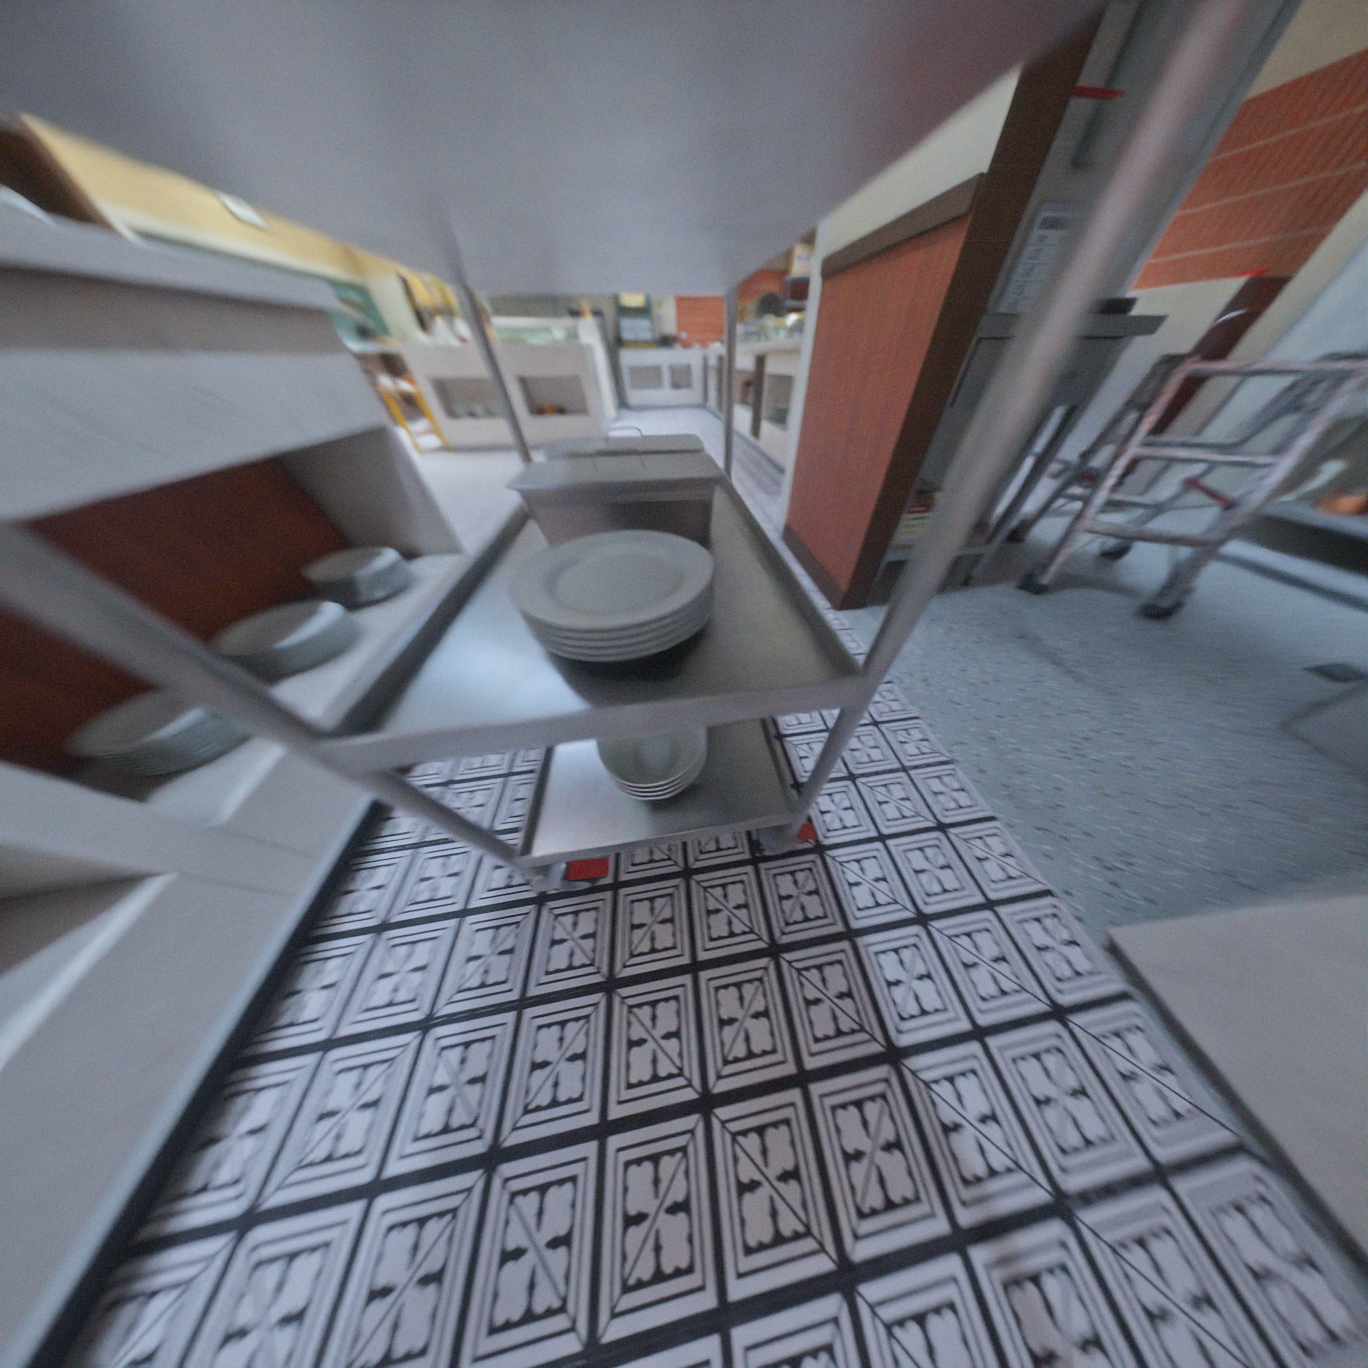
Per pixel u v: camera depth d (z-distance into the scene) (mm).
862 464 1089
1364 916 343
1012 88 561
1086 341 897
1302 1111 394
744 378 4280
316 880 577
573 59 122
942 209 697
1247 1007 426
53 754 508
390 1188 422
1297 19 1832
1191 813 754
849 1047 504
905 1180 423
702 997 545
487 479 2868
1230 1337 354
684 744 566
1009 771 833
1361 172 1718
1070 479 1488
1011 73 130
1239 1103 460
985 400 160
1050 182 1121
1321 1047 376
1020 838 718
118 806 388
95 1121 352
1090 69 979
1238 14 89
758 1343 354
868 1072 486
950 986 552
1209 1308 365
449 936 605
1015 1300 369
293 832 553
